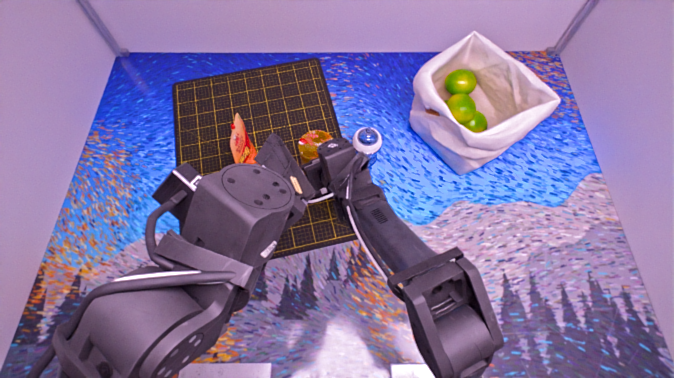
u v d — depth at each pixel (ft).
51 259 2.812
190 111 3.415
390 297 2.667
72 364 0.769
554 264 2.767
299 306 2.643
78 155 3.193
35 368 0.831
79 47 3.215
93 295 0.759
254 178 0.929
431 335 1.315
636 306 2.632
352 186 1.885
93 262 2.799
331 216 2.940
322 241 2.848
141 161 3.190
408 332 2.562
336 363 2.479
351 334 2.558
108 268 2.777
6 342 2.520
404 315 2.611
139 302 0.763
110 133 3.321
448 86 3.041
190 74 3.627
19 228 2.612
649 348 2.512
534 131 3.299
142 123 3.368
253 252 0.887
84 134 3.268
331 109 3.415
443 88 3.306
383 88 3.533
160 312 0.760
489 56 2.878
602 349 2.510
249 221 0.803
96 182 3.102
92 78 3.378
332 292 2.685
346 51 3.735
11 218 2.550
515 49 3.714
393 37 3.575
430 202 2.998
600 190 3.036
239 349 2.521
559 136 3.273
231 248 0.851
